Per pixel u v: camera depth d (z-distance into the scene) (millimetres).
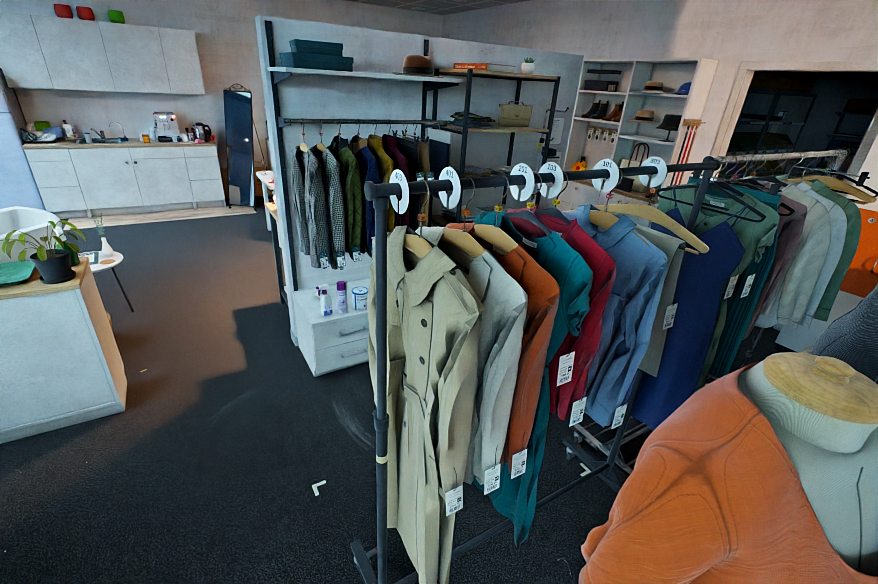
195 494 2025
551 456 2360
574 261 976
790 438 437
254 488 2072
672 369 1876
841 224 1786
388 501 1397
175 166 5671
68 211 5354
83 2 5036
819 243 1746
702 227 1731
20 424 2219
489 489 1124
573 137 5082
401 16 6917
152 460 2185
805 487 410
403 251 1077
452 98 2998
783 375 451
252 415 2509
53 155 5007
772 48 3489
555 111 3236
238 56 6024
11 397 2148
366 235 2665
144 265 4284
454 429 951
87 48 4995
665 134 4360
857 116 6392
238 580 1695
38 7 4871
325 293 2620
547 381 1166
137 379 2736
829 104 6636
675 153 4063
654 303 1143
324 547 1833
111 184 5400
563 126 3633
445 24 7229
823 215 1699
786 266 1840
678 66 4130
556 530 1966
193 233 5184
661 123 4134
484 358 975
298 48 2103
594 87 4708
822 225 1716
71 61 4971
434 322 901
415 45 2715
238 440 2334
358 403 2654
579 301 975
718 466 414
